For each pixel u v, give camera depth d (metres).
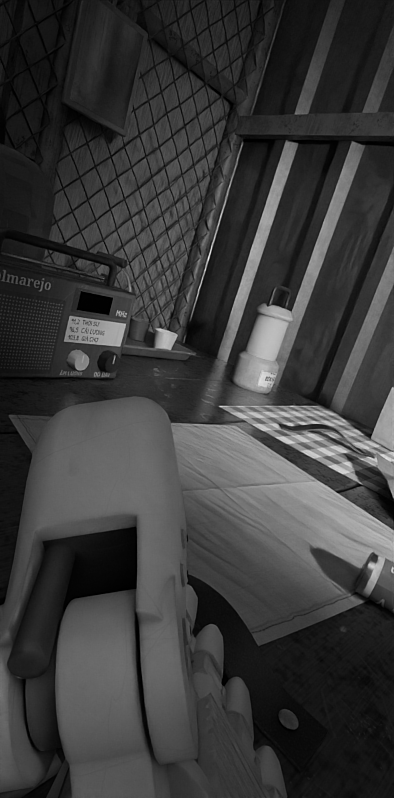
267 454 0.585
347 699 0.241
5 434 0.421
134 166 1.106
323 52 1.150
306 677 0.247
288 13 1.232
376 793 0.196
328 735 0.217
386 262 1.021
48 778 0.164
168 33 1.036
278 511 0.433
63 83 0.919
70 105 0.901
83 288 0.601
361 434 0.860
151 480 0.051
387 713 0.240
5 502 0.319
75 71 0.883
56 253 1.105
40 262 0.606
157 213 1.259
